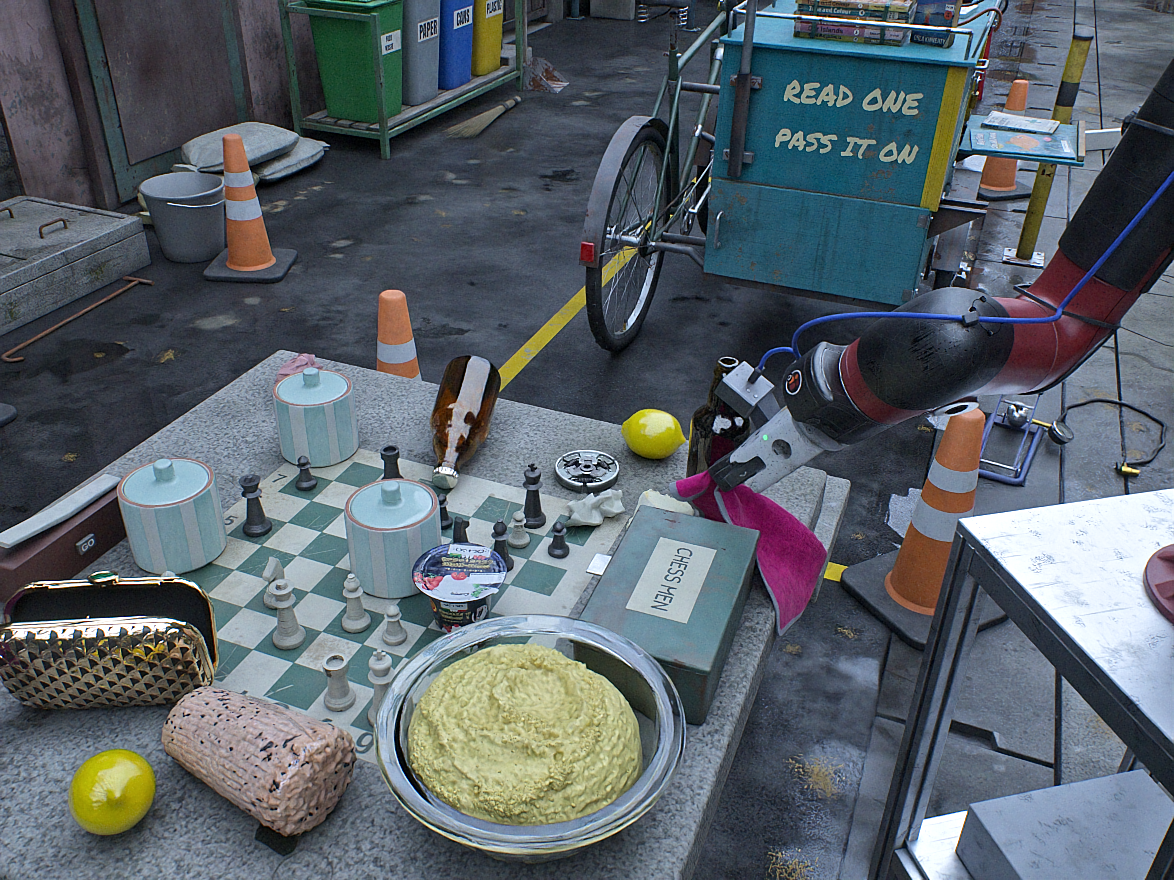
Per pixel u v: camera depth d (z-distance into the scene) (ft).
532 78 19.562
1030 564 3.967
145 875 2.710
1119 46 24.248
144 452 4.401
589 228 9.097
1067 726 6.400
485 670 2.848
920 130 8.527
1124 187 2.792
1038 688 6.665
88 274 11.324
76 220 11.737
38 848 2.774
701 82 20.559
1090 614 3.732
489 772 2.589
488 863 2.757
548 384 9.921
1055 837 4.728
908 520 8.179
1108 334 3.005
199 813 2.873
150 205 11.848
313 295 11.521
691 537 3.583
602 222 9.057
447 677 2.843
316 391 4.267
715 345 10.717
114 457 8.665
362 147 16.294
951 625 4.343
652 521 3.657
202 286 11.644
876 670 6.758
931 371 2.805
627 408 9.568
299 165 14.878
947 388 2.825
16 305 10.564
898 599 7.227
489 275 12.128
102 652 2.960
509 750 2.626
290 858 2.759
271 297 11.446
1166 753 3.282
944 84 8.301
